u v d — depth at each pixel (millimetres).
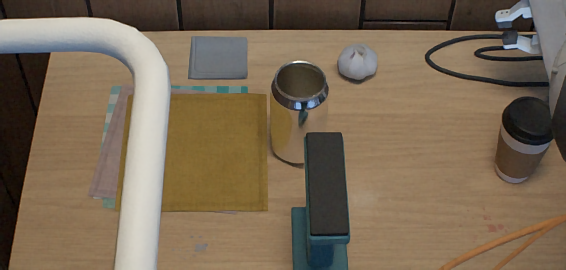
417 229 949
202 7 1137
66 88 1077
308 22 1163
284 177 993
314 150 831
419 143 1025
